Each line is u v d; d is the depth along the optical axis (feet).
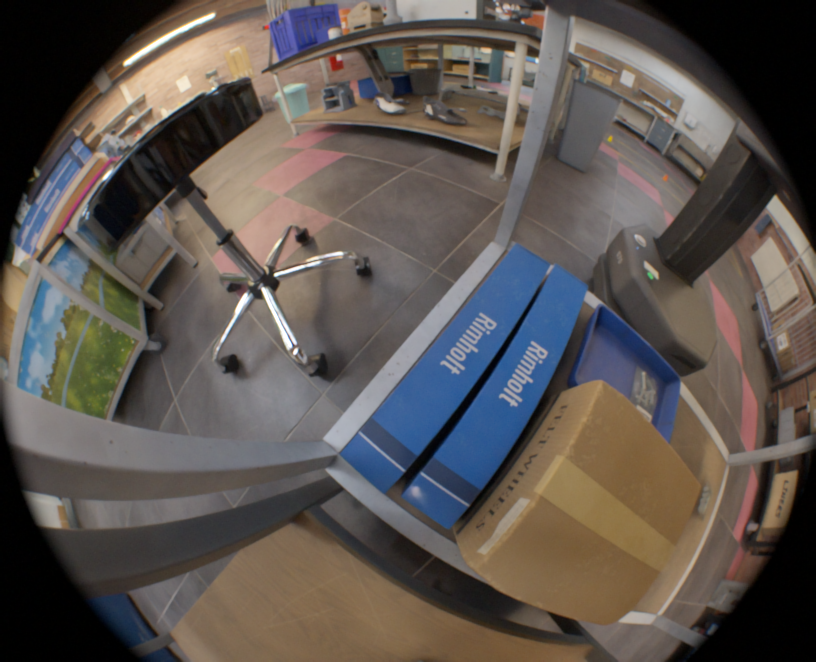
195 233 3.277
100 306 1.079
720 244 0.720
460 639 0.565
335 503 1.629
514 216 1.398
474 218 2.690
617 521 0.521
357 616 0.658
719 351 1.765
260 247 2.757
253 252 2.735
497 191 2.932
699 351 1.057
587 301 1.494
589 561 0.476
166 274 2.921
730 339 1.797
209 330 2.313
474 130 2.808
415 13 1.039
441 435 1.237
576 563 0.486
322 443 1.185
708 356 1.025
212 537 0.373
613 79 5.076
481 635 0.566
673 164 6.427
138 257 1.830
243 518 0.558
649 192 3.448
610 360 1.310
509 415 1.022
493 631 0.570
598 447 0.654
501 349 1.398
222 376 2.080
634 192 3.299
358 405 1.315
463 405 1.291
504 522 0.648
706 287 2.264
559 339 1.143
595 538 0.515
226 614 0.518
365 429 1.034
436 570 1.371
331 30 1.361
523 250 1.376
